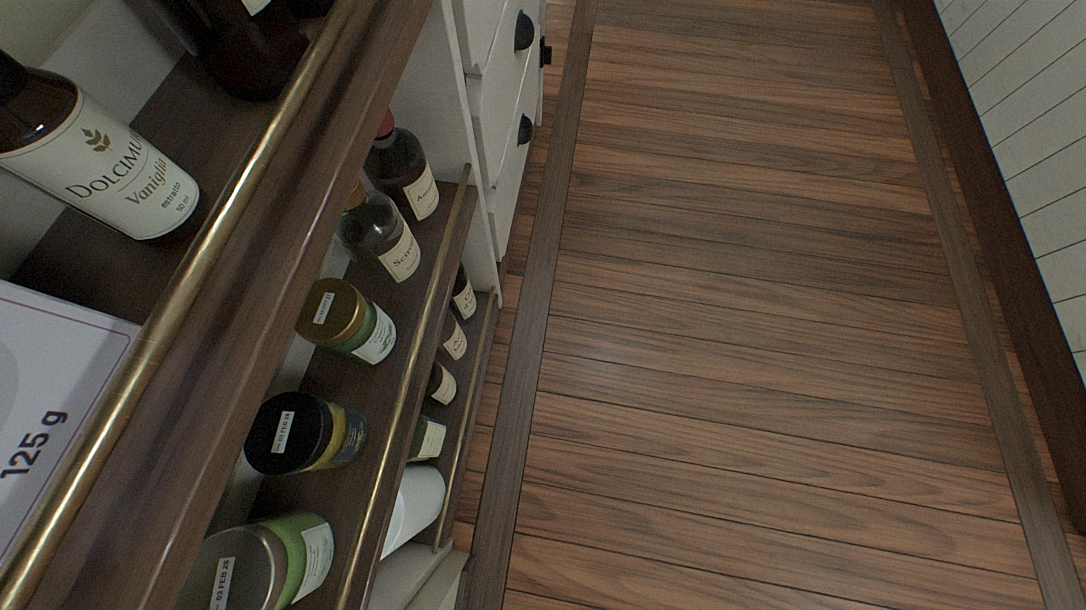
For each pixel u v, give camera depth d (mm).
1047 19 829
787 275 882
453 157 417
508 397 775
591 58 1171
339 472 333
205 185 177
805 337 824
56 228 168
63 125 116
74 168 122
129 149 134
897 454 741
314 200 174
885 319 840
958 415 761
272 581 233
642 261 898
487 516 693
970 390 781
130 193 138
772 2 1278
